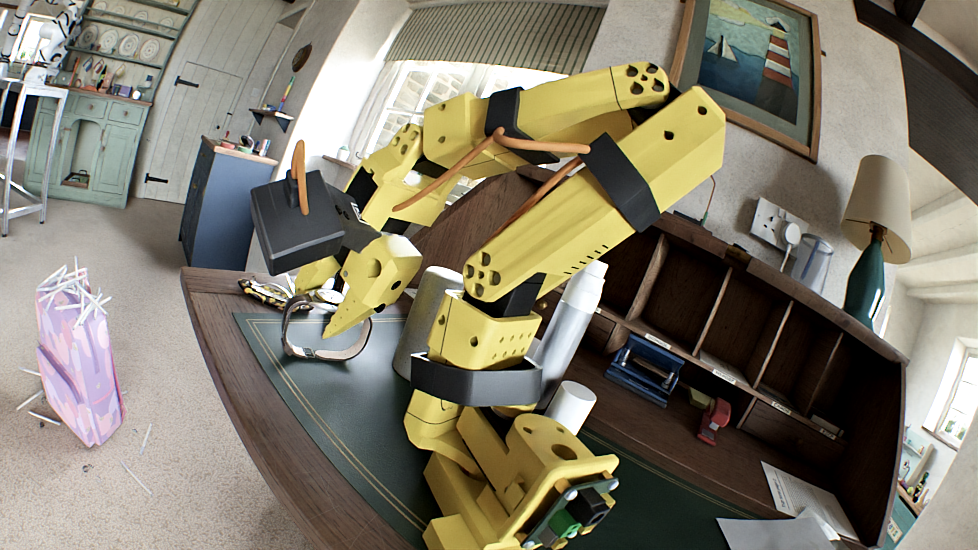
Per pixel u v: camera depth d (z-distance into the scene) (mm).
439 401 185
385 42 1899
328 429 203
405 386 297
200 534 477
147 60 1577
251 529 605
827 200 526
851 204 392
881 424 235
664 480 272
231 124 2705
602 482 129
